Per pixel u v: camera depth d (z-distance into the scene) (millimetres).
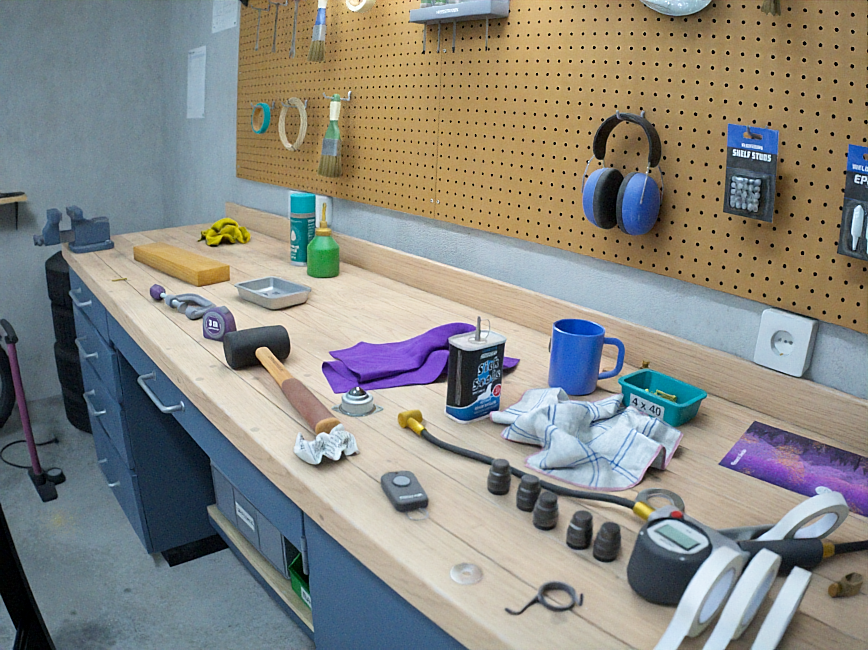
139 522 1654
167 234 1982
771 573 459
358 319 1238
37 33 2254
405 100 1419
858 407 758
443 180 1371
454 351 830
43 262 2573
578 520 582
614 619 492
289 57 1775
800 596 437
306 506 696
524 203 1212
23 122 2338
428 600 544
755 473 717
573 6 1035
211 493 1777
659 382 923
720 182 901
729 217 901
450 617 523
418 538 604
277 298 1250
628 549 587
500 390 869
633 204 935
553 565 566
